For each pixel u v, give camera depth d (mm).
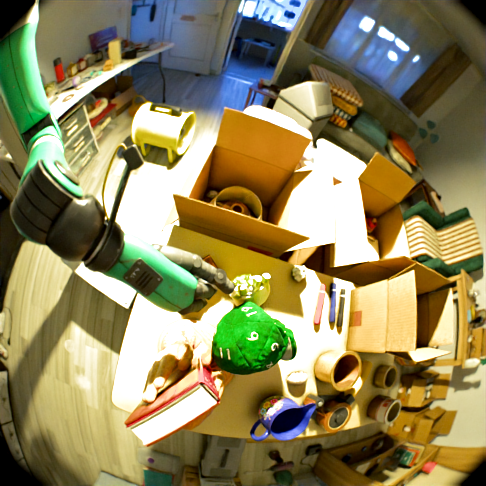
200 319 457
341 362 488
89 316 900
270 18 2175
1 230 563
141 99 1706
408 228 1600
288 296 543
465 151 1324
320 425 382
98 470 368
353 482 424
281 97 1237
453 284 1395
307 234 618
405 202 2371
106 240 169
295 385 447
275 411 325
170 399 174
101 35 728
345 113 1504
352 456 806
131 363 364
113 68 778
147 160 1416
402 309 374
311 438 900
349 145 1793
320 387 458
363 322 501
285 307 528
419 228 1463
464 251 1192
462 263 1195
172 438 741
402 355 336
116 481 348
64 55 549
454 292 1349
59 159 139
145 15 1220
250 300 432
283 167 810
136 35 1542
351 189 726
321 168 703
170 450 691
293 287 557
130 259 196
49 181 101
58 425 443
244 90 2260
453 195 1587
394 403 388
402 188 709
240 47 2917
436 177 1907
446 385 900
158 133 1188
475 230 1101
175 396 178
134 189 1294
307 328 521
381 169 667
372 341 437
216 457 634
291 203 740
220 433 345
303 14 890
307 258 981
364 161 1945
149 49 981
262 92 1503
